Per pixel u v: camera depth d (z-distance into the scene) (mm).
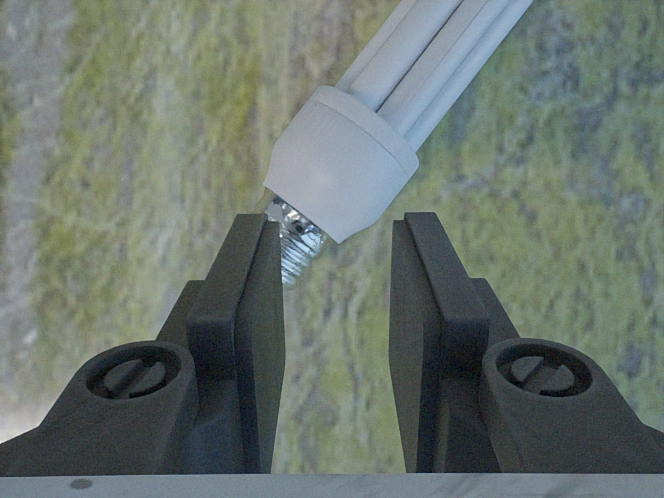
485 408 57
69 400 54
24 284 200
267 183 170
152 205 199
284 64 197
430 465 72
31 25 195
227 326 63
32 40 195
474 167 201
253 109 198
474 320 63
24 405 202
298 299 202
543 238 203
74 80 196
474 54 174
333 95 163
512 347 62
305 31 197
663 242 204
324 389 204
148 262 200
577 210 202
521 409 52
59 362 201
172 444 50
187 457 58
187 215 199
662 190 203
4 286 199
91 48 196
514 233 202
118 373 59
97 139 197
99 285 200
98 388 59
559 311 204
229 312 64
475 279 90
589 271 204
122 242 199
